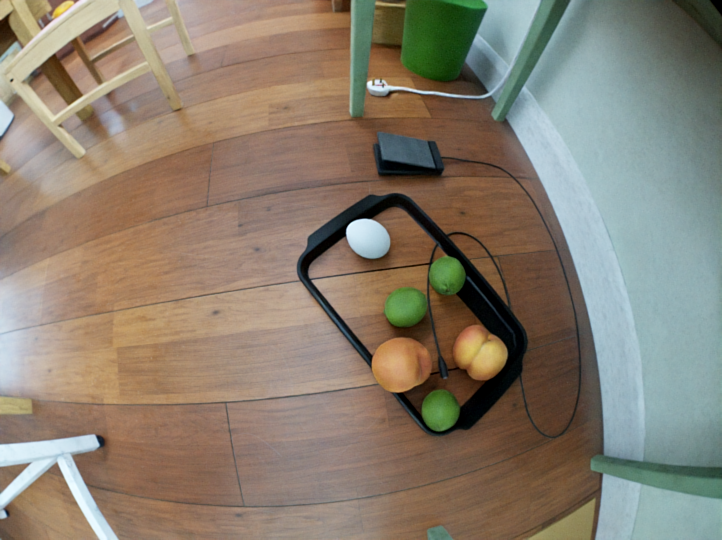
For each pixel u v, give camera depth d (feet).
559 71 1.267
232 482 1.368
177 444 1.412
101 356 1.527
